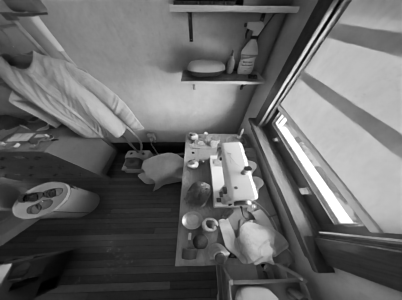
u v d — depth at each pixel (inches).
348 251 14.64
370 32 13.34
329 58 17.57
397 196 11.70
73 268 41.94
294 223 20.68
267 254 20.01
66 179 62.67
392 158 11.95
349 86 15.30
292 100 24.64
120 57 31.49
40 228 49.17
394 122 11.82
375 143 13.09
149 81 37.06
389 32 12.02
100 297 37.90
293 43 23.46
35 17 22.37
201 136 42.84
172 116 49.72
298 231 19.87
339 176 16.56
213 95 41.66
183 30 27.24
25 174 53.74
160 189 59.79
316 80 19.52
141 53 30.83
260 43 29.52
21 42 28.51
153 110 46.83
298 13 22.16
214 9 19.81
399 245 11.44
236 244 23.13
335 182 16.74
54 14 24.78
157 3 23.78
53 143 38.30
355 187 14.87
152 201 56.18
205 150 38.83
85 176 57.61
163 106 45.28
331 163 17.54
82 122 35.92
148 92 40.23
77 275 40.89
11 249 44.97
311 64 20.39
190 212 26.83
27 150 36.02
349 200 15.20
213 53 31.12
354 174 14.94
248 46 27.94
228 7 19.65
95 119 34.40
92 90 28.51
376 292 12.91
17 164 44.51
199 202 25.39
